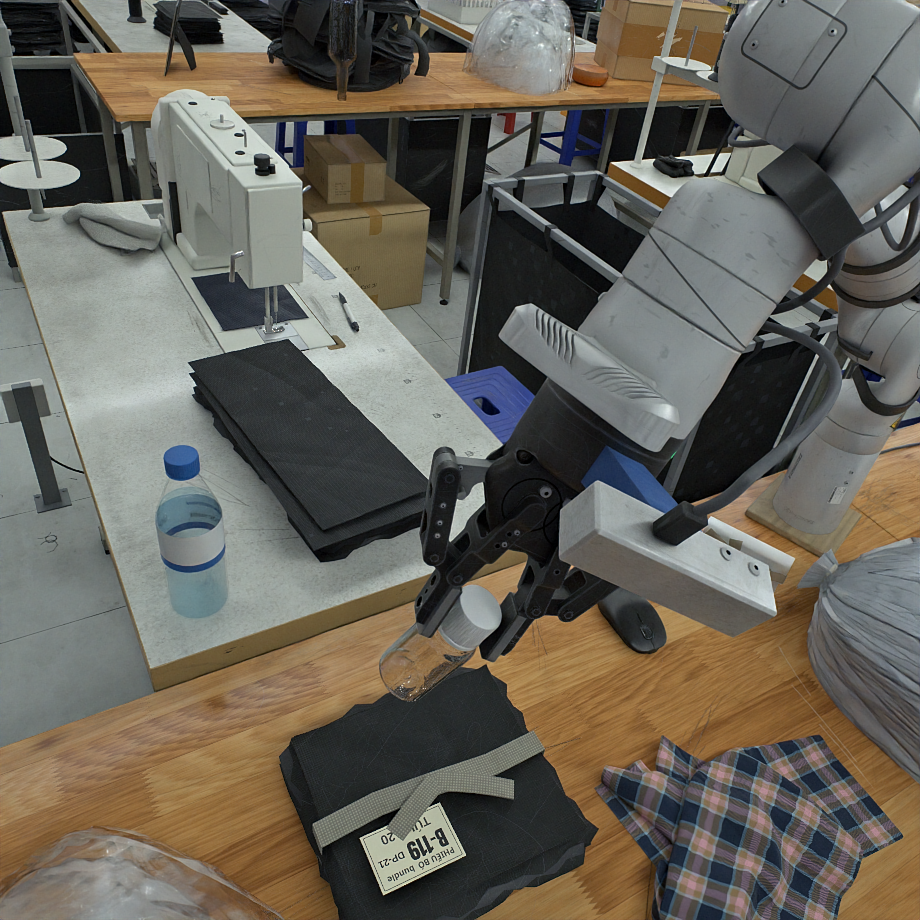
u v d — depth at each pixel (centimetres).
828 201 32.8
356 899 63.1
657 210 209.5
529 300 209.6
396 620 90.6
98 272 144.0
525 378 220.0
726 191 34.9
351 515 94.9
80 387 117.0
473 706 78.2
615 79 309.8
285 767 73.5
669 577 30.0
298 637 91.0
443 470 39.7
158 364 124.0
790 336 37.0
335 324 139.9
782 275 35.2
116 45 261.7
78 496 205.6
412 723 76.0
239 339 132.1
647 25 299.1
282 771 74.6
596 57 327.9
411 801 68.9
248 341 131.9
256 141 127.5
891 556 93.7
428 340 287.6
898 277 75.7
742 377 167.8
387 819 68.7
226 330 133.3
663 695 87.0
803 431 28.7
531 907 68.2
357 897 63.3
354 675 84.2
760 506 112.8
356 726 74.6
